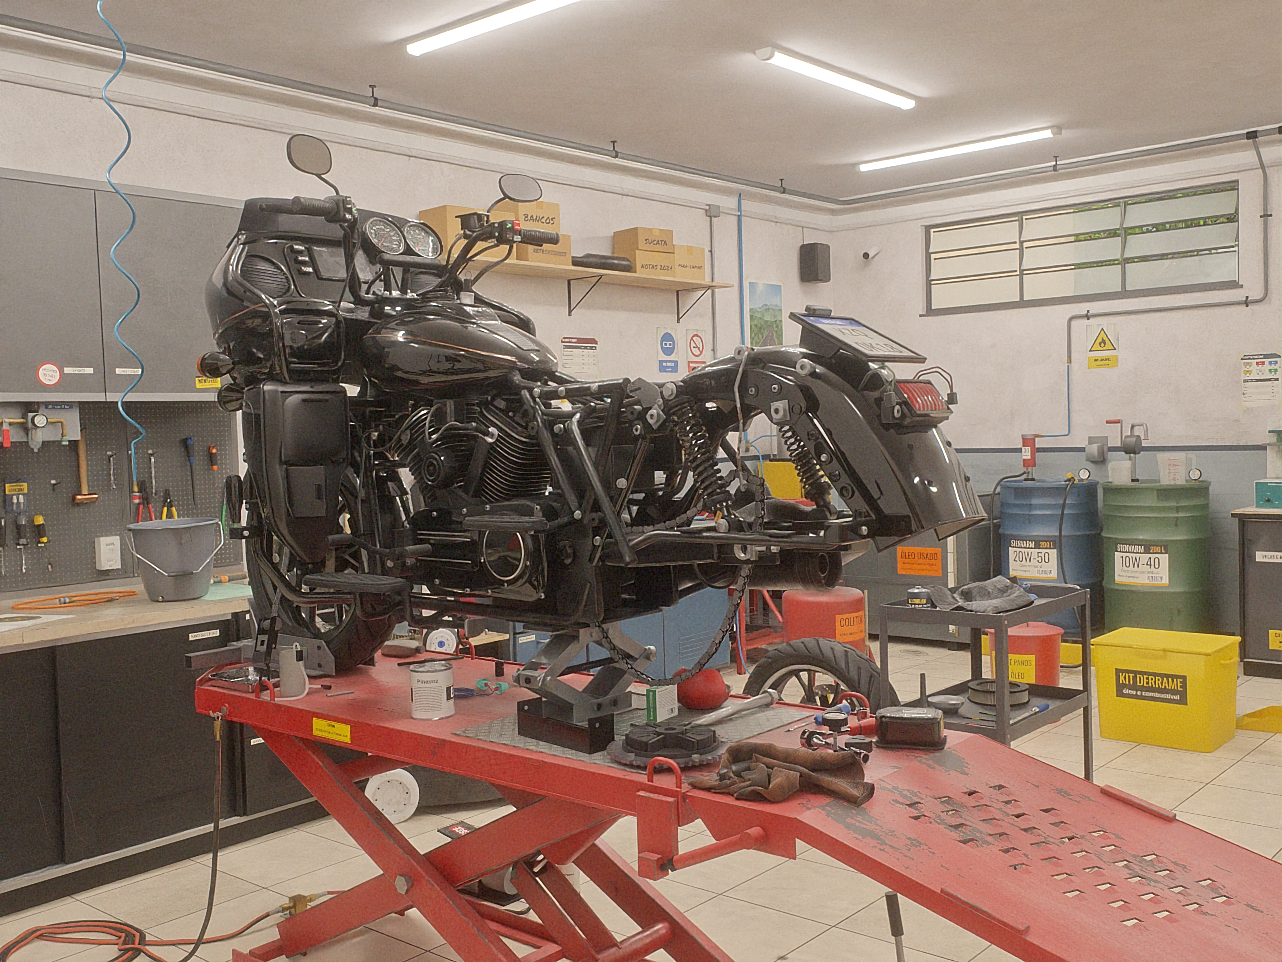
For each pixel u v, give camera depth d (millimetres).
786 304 8510
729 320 8023
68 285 4431
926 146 7182
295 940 3435
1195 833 2379
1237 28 5172
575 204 6941
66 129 4824
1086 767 4240
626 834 4456
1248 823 4404
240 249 3186
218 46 4972
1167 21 5040
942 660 7448
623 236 7042
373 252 3236
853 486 2292
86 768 4043
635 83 5665
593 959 2925
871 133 6808
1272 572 6669
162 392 4694
